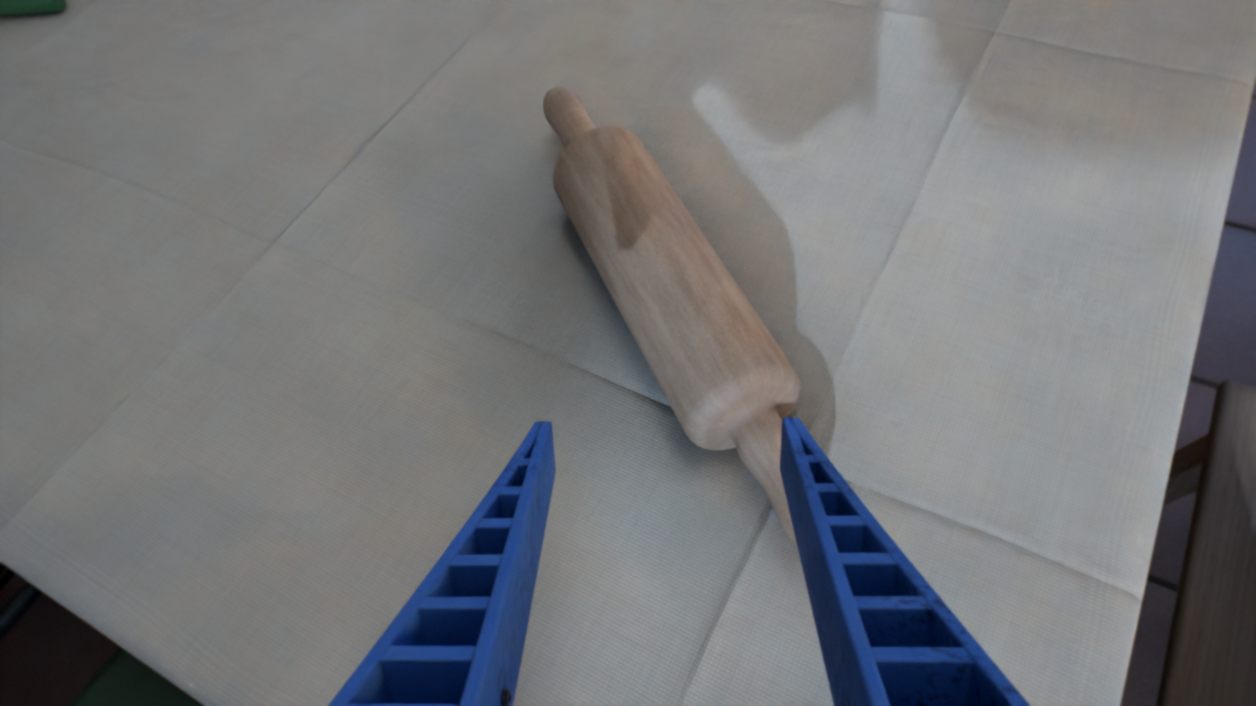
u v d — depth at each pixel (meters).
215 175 0.406
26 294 0.375
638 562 0.269
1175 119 0.350
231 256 0.373
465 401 0.313
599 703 0.246
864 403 0.292
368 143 0.406
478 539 0.159
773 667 0.246
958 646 0.124
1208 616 0.609
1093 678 0.235
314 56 0.453
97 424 0.328
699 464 0.287
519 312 0.334
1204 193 0.326
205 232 0.384
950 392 0.291
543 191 0.372
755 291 0.326
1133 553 0.253
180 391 0.333
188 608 0.279
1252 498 0.654
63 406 0.335
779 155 0.367
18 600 0.679
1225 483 0.663
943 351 0.300
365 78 0.436
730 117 0.385
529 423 0.304
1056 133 0.354
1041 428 0.279
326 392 0.323
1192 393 1.086
